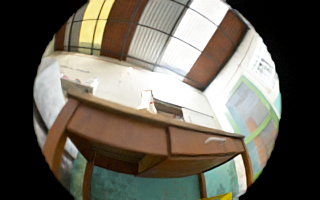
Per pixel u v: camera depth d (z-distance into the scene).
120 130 0.278
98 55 1.963
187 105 1.768
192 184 0.722
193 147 0.313
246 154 0.416
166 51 1.971
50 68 0.166
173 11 1.243
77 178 0.396
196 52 1.921
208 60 2.020
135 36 1.709
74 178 0.377
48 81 0.178
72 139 0.258
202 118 1.626
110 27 1.474
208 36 1.561
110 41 1.740
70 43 1.502
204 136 0.377
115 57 2.064
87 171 0.451
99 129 0.249
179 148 0.291
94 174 0.511
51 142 0.126
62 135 0.172
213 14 1.099
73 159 0.484
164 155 0.278
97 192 0.403
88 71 1.368
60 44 1.363
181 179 0.746
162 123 0.345
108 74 1.523
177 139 0.316
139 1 1.009
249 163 0.348
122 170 0.605
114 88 1.328
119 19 1.357
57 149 0.136
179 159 0.280
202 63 2.107
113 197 0.432
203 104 2.105
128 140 0.265
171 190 0.634
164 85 1.980
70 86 0.862
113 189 0.489
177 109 1.605
